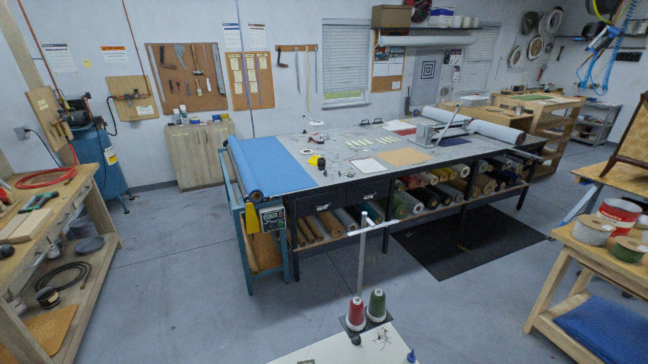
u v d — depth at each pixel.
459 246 2.778
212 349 1.876
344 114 4.616
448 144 2.861
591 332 1.641
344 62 4.278
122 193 3.355
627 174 2.564
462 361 1.788
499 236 2.913
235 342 1.918
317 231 2.329
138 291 2.323
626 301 2.183
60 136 2.130
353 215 2.537
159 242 2.893
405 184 2.464
